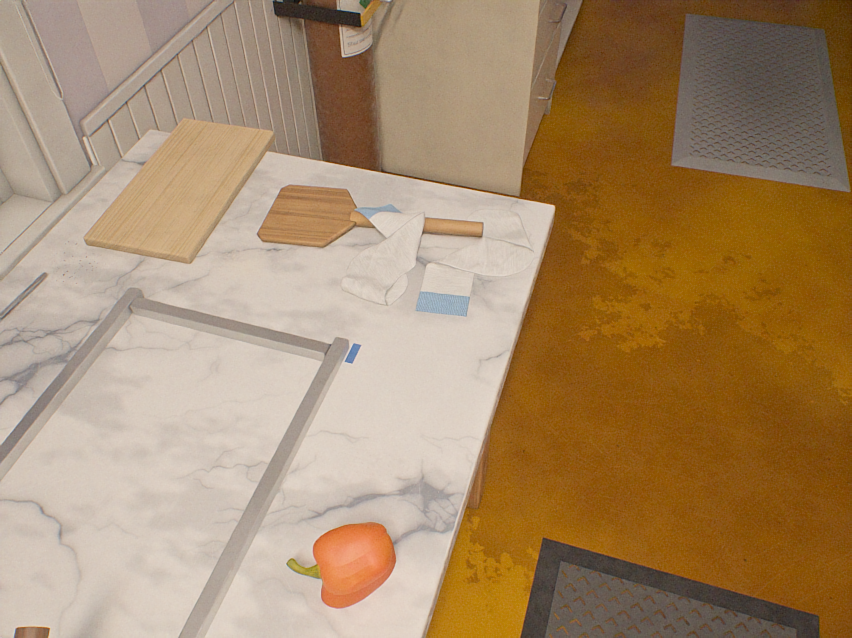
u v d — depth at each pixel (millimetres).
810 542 1711
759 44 3221
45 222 1285
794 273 2297
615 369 2053
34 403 961
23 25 1159
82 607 783
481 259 1122
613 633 1567
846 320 2165
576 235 2424
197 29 1605
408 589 793
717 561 1683
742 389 2003
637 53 3204
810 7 3471
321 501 863
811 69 3078
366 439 919
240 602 785
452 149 2505
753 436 1904
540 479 1827
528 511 1770
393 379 981
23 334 1040
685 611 1597
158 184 1235
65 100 1298
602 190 2579
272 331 1014
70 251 1154
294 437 899
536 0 2058
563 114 2896
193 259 1139
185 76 1612
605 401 1982
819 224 2449
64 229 1189
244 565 812
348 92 2059
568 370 2053
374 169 2296
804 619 1589
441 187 1251
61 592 794
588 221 2470
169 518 850
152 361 1005
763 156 2681
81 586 798
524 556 1695
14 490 876
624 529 1737
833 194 2552
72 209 1222
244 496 868
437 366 995
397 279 1097
